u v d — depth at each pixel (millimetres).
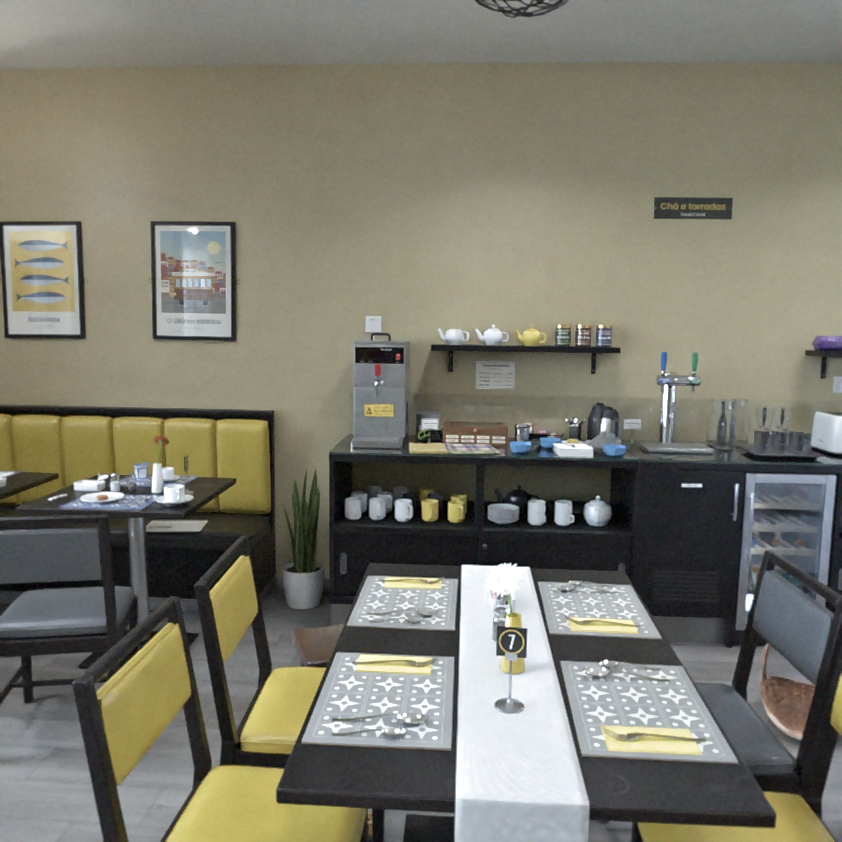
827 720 1701
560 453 3577
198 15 3362
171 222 4122
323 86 4002
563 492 4178
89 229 4176
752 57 3784
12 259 4213
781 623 2060
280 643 3604
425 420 3905
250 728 1982
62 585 3952
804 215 3920
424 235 4061
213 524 3983
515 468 4179
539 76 3925
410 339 4132
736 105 3878
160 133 4088
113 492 3262
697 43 3613
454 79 3954
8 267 4220
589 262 4021
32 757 2625
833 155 3876
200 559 3884
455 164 4006
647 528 3549
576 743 1390
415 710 1493
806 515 3709
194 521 4012
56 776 2518
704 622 3654
